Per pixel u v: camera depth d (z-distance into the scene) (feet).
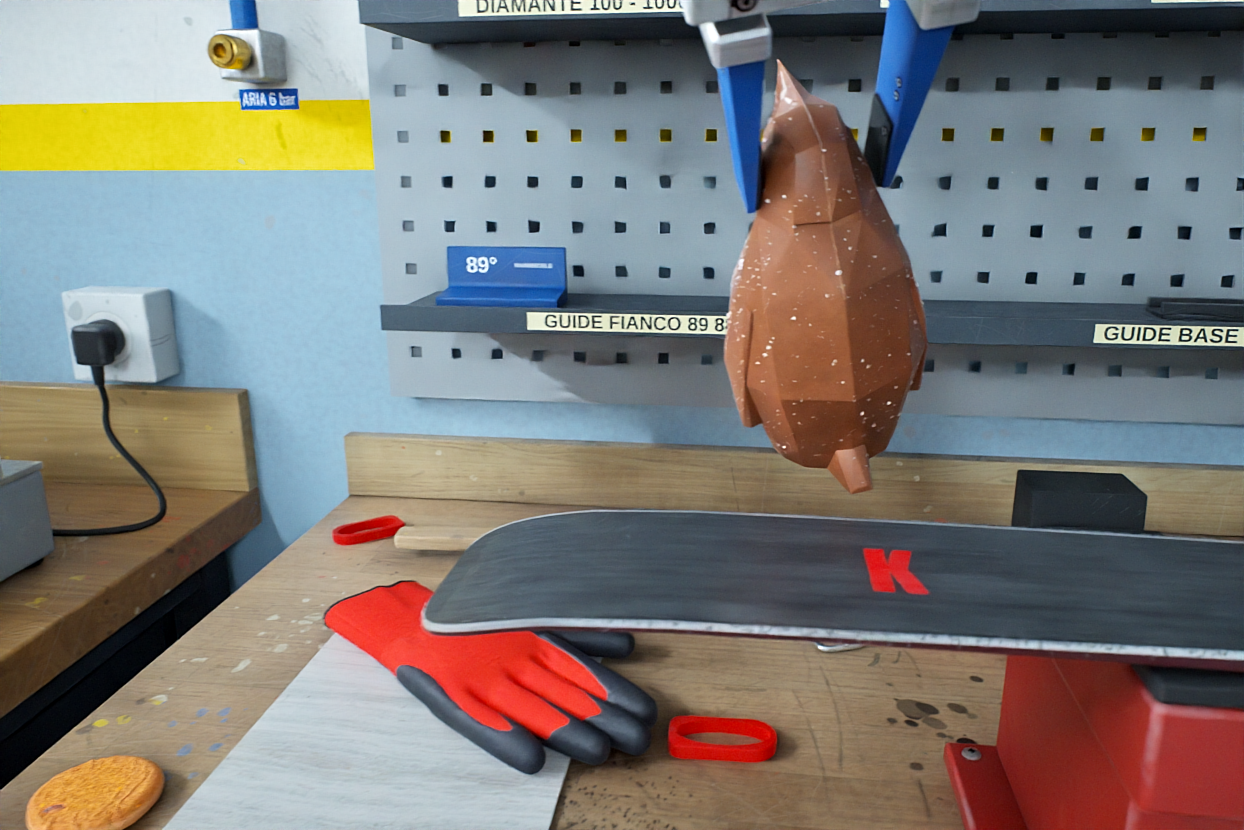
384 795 1.598
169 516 2.846
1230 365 2.558
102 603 2.367
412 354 2.874
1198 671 0.997
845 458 1.386
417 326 2.382
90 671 2.452
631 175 2.637
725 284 2.683
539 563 1.215
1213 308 2.278
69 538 2.685
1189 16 2.089
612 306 2.510
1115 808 1.120
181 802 1.594
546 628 1.059
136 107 2.830
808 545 1.238
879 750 1.729
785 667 2.009
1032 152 2.482
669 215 2.653
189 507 2.918
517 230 2.722
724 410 2.837
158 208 2.906
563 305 2.528
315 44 2.708
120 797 1.555
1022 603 1.078
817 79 2.505
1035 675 1.446
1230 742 0.982
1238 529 2.667
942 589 1.113
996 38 2.421
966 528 1.292
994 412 2.678
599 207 2.673
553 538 1.293
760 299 1.270
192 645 2.102
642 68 2.557
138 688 1.933
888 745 1.744
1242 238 2.469
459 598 1.157
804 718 1.828
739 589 1.115
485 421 2.950
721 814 1.564
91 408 3.045
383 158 2.718
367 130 2.755
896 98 1.135
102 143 2.874
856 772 1.668
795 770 1.674
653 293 2.718
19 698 2.103
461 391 2.878
